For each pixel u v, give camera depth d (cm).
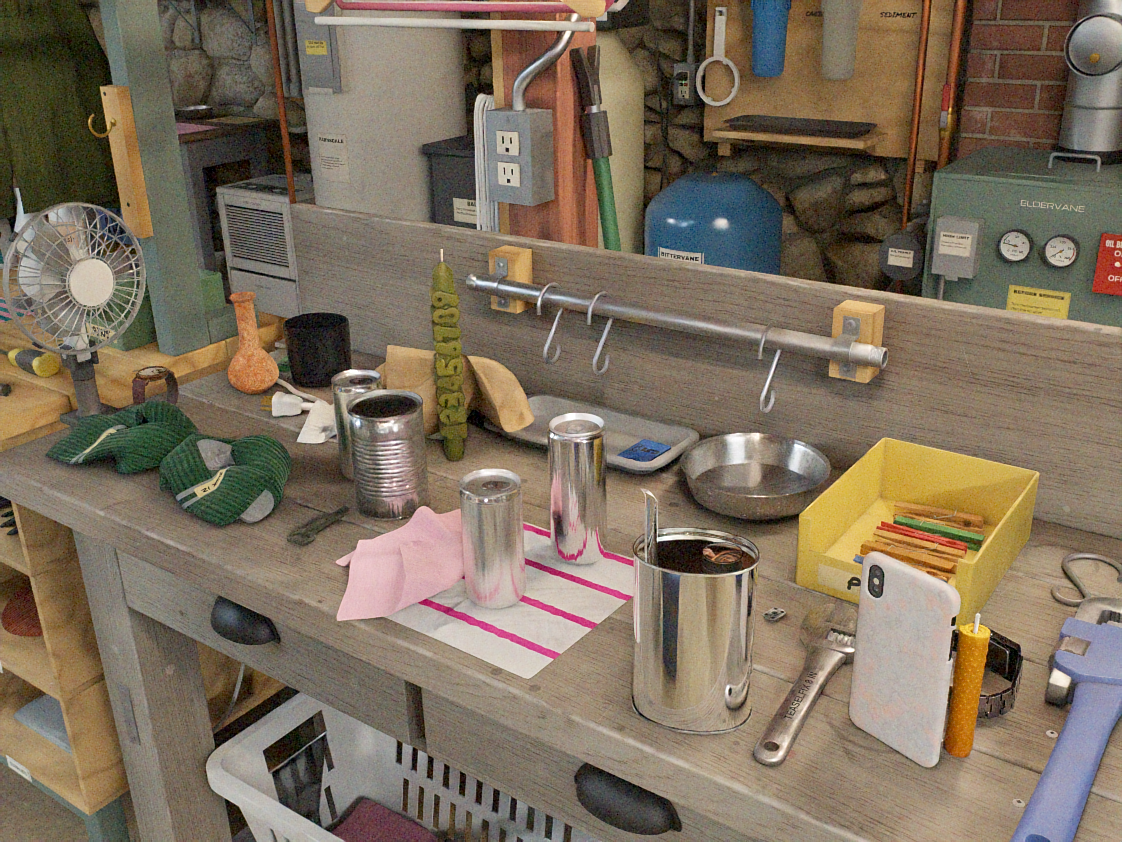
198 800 148.9
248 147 438.6
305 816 159.4
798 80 310.6
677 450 121.5
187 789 146.9
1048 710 82.9
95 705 165.4
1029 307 249.4
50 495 121.3
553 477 100.8
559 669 89.0
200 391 147.3
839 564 96.3
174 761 144.1
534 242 135.0
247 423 137.0
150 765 143.4
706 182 299.6
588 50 143.2
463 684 90.1
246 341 143.2
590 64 142.8
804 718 81.6
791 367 120.0
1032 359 104.8
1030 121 277.7
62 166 183.8
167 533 111.4
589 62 142.9
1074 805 70.6
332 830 159.5
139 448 122.8
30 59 176.7
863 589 77.4
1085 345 101.6
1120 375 100.7
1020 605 95.9
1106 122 251.1
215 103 474.3
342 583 101.9
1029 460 108.2
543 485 119.4
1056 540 106.0
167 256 158.0
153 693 138.9
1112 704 79.7
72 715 162.5
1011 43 274.2
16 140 175.4
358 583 101.4
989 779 76.3
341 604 98.3
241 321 142.3
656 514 78.7
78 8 184.1
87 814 172.2
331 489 119.7
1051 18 267.3
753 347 122.0
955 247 249.7
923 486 110.8
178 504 117.3
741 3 312.8
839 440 119.6
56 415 149.0
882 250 270.7
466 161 330.1
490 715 89.4
